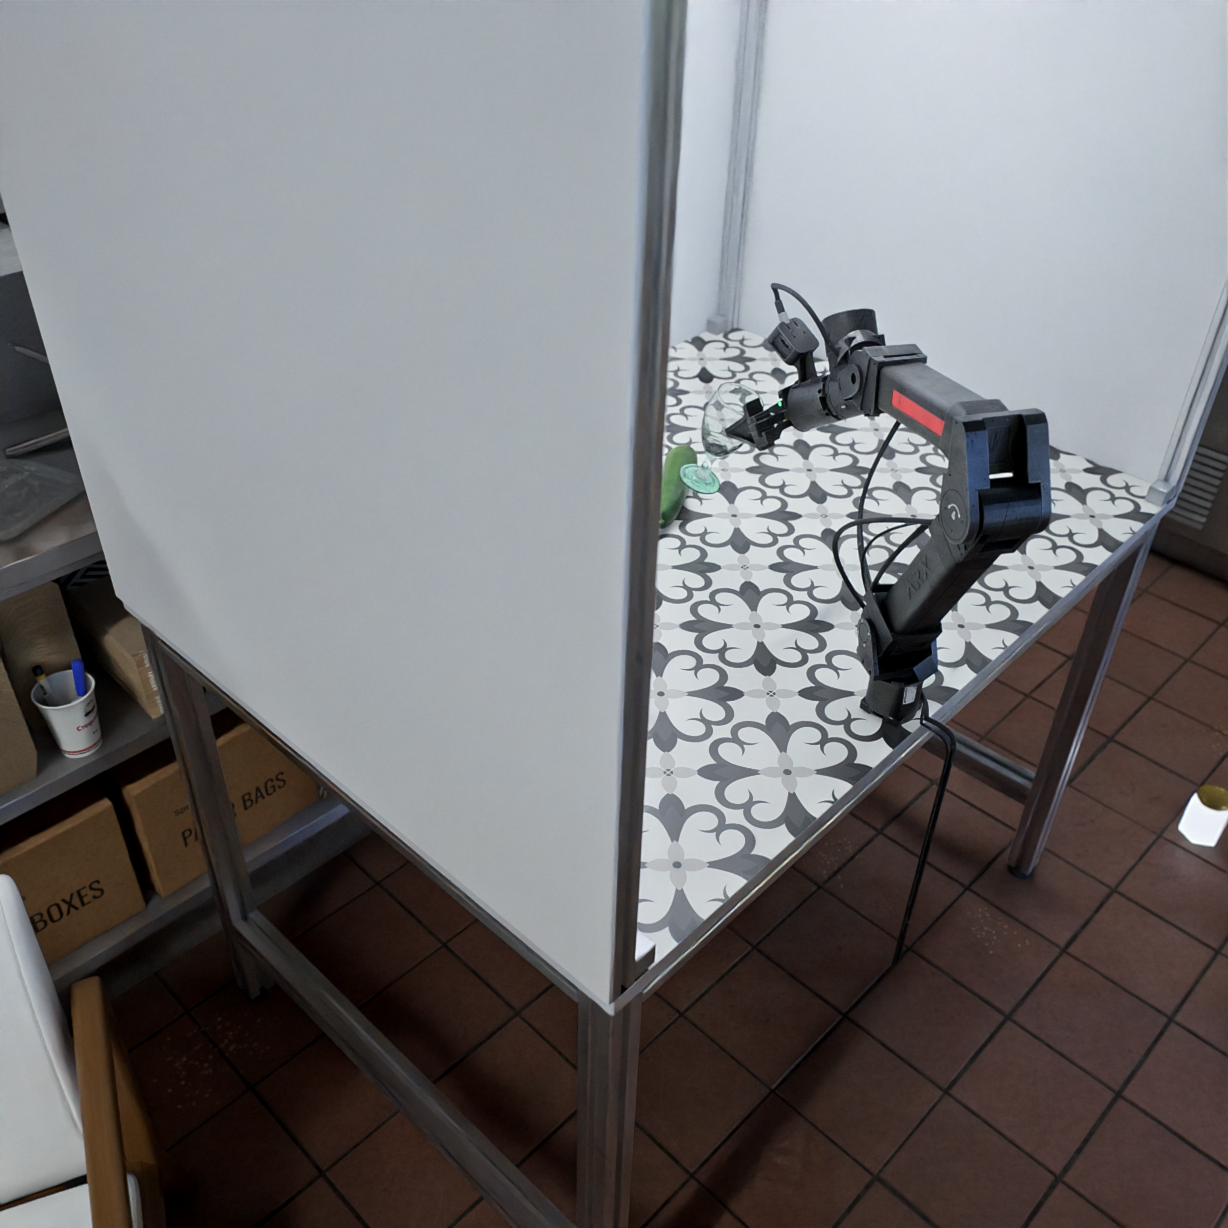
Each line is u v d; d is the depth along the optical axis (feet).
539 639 2.934
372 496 3.205
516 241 2.366
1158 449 5.935
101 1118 3.976
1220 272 5.387
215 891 6.249
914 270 6.447
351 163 2.633
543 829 3.342
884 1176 6.030
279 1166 6.012
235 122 2.884
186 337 3.570
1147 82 5.262
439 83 2.325
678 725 4.520
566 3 2.022
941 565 3.898
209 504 3.990
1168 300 5.595
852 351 4.389
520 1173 5.257
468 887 3.867
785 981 6.941
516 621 2.972
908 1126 6.245
